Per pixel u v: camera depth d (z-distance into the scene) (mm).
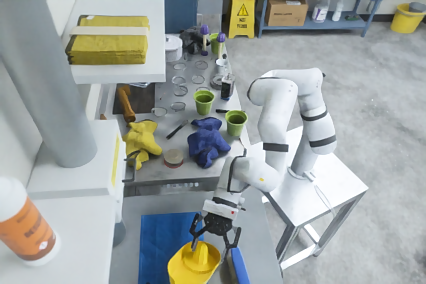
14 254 519
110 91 1495
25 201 424
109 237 550
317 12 3630
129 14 1050
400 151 2580
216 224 887
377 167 2452
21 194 412
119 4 1095
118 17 943
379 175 2400
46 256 503
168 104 1455
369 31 3932
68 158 691
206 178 1197
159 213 1133
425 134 2732
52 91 564
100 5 1082
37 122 616
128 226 1093
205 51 1736
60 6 949
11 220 410
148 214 1128
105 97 1411
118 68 845
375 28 3993
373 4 3877
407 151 2584
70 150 676
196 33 1738
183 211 1144
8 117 625
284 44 3615
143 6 1094
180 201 1171
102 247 535
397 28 3924
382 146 2608
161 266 1005
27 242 455
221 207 823
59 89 570
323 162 1490
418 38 3877
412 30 3934
